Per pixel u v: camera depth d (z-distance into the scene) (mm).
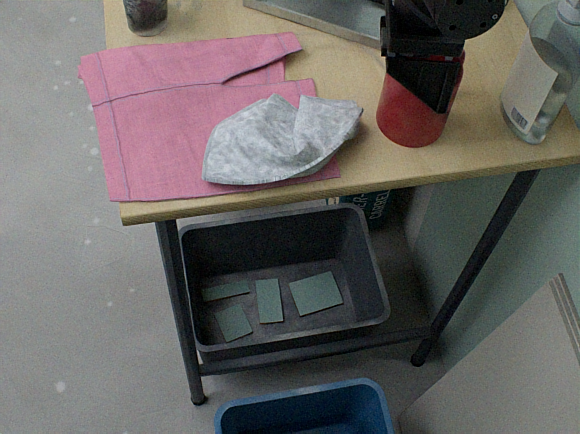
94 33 1957
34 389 1449
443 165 826
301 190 799
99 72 855
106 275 1590
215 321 1543
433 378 1507
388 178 813
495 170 838
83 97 1841
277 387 1482
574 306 951
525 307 1020
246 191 792
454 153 836
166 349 1511
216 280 1592
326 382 1492
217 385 1477
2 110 1808
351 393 1288
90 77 853
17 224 1643
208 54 873
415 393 1489
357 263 1512
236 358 1324
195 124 834
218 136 816
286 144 818
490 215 1193
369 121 853
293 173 779
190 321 1107
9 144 1755
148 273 1598
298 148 796
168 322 1542
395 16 698
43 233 1634
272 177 785
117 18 919
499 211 1000
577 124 887
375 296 1414
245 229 1469
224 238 1481
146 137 821
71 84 1861
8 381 1453
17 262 1593
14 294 1554
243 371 1495
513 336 1052
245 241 1505
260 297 1568
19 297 1551
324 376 1499
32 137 1769
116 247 1627
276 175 796
